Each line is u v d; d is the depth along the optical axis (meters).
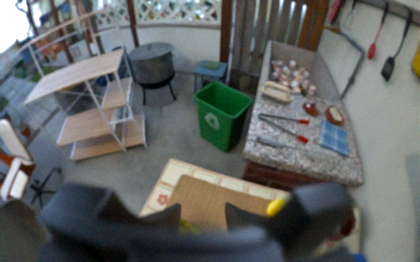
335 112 0.678
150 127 1.734
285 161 0.553
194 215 0.453
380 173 0.386
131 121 1.670
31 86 2.734
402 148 0.294
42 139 1.596
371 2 0.394
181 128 1.724
